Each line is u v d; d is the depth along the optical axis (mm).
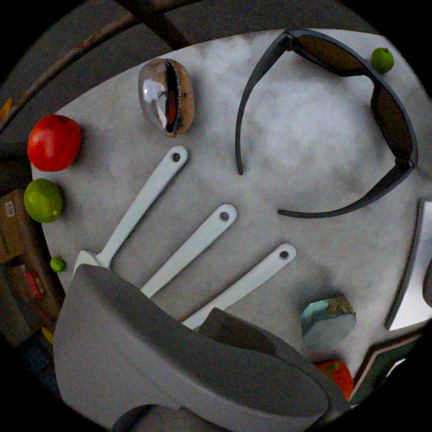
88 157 221
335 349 197
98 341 53
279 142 169
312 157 165
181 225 208
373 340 181
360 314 180
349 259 173
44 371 535
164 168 192
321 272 183
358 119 145
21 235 719
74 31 762
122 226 217
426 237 133
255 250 195
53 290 767
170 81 171
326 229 174
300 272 189
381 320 174
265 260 188
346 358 196
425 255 136
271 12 551
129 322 53
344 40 126
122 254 237
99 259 237
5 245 618
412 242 150
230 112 173
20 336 732
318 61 137
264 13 560
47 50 839
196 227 205
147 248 225
